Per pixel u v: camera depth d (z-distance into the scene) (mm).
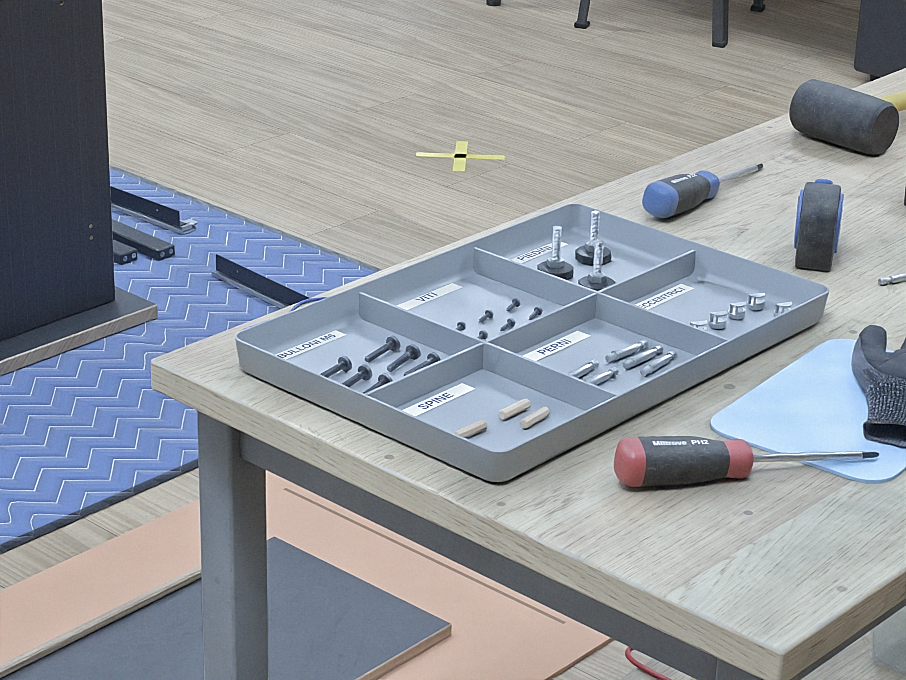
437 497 1501
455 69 4895
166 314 3598
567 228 1940
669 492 1507
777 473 1537
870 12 4796
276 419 1600
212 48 4998
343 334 1729
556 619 2748
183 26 5156
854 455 1546
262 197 4121
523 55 5007
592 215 1868
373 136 4460
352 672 2594
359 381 1652
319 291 3702
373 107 4632
